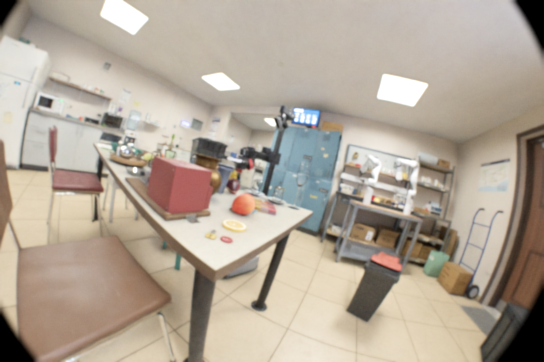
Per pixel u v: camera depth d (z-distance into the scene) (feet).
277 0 3.219
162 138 11.757
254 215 1.920
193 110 13.721
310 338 2.108
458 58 2.259
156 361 1.026
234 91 11.072
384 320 2.462
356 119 9.613
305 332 2.268
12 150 2.103
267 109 12.600
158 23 4.372
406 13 2.130
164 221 1.044
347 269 5.290
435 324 1.871
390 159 8.342
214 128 14.867
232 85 10.022
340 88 7.159
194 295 1.082
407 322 2.225
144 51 6.465
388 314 2.659
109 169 1.809
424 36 2.422
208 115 15.438
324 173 8.425
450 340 1.238
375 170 6.454
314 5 3.104
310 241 7.839
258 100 11.861
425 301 2.898
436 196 6.758
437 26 1.914
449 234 5.232
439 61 2.821
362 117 9.339
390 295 3.508
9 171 2.016
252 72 7.972
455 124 4.959
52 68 3.462
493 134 3.273
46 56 2.480
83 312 0.499
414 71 3.852
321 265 5.432
